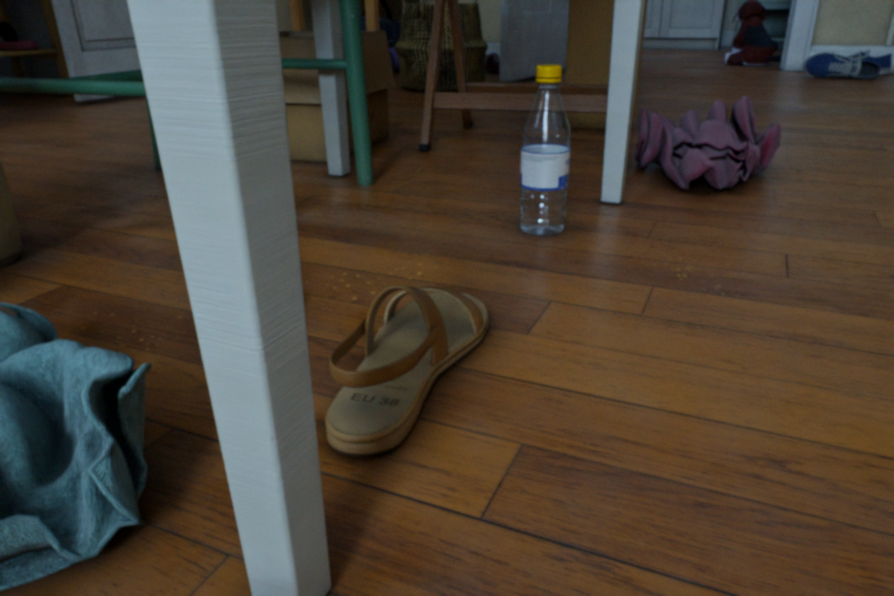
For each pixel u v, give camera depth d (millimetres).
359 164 1149
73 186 1183
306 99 1273
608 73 1613
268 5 236
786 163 1279
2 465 368
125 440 427
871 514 405
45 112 2044
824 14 2827
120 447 427
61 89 828
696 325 644
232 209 240
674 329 637
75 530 374
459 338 597
